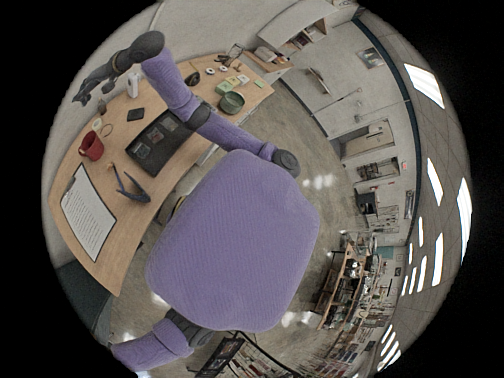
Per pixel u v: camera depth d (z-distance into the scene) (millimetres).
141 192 357
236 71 710
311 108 3019
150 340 86
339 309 1604
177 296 161
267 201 286
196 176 1307
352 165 3764
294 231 299
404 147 2078
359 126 2651
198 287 179
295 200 324
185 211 221
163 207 1070
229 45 629
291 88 2777
